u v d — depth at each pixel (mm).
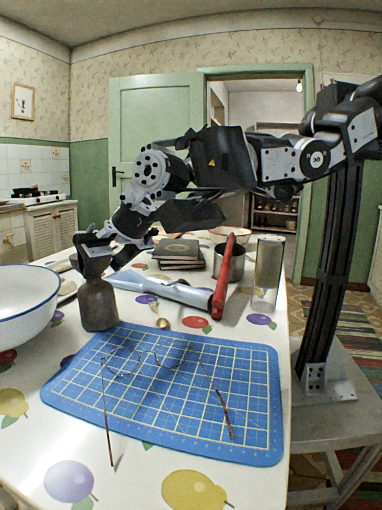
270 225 5060
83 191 3230
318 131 379
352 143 338
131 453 224
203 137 333
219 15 2132
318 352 607
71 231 2626
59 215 2386
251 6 1954
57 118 2897
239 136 336
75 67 2885
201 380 329
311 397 575
